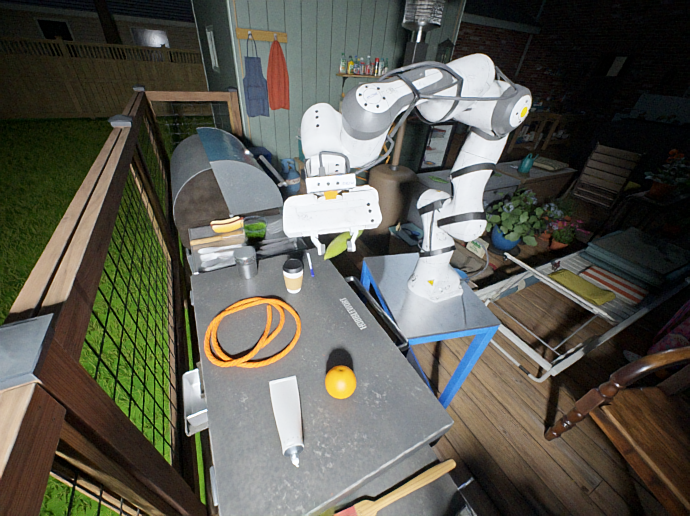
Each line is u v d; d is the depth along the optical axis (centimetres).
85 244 69.0
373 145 54.6
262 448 53.8
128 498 64.8
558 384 173.1
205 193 123.2
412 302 104.7
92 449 52.9
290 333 76.3
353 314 83.3
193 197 121.9
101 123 785.8
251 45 310.2
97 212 82.1
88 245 69.8
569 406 162.1
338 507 53.9
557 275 205.0
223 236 122.9
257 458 52.4
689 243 336.5
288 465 51.8
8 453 33.9
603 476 134.7
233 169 120.9
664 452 106.5
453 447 141.6
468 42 846.3
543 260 286.2
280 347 72.5
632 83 747.7
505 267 271.9
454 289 110.1
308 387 64.2
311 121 56.4
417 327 94.9
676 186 235.3
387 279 114.8
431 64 50.5
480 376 174.2
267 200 136.4
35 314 52.0
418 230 247.5
